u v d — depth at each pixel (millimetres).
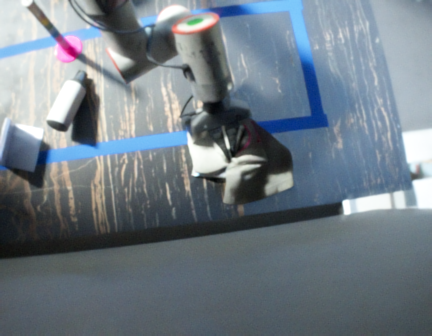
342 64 868
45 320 411
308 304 355
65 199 833
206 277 591
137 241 1521
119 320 389
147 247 1330
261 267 610
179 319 370
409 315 265
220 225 1529
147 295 507
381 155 844
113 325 371
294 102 857
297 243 845
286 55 870
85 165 841
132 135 849
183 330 332
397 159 843
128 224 827
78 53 869
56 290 617
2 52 873
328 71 866
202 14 596
